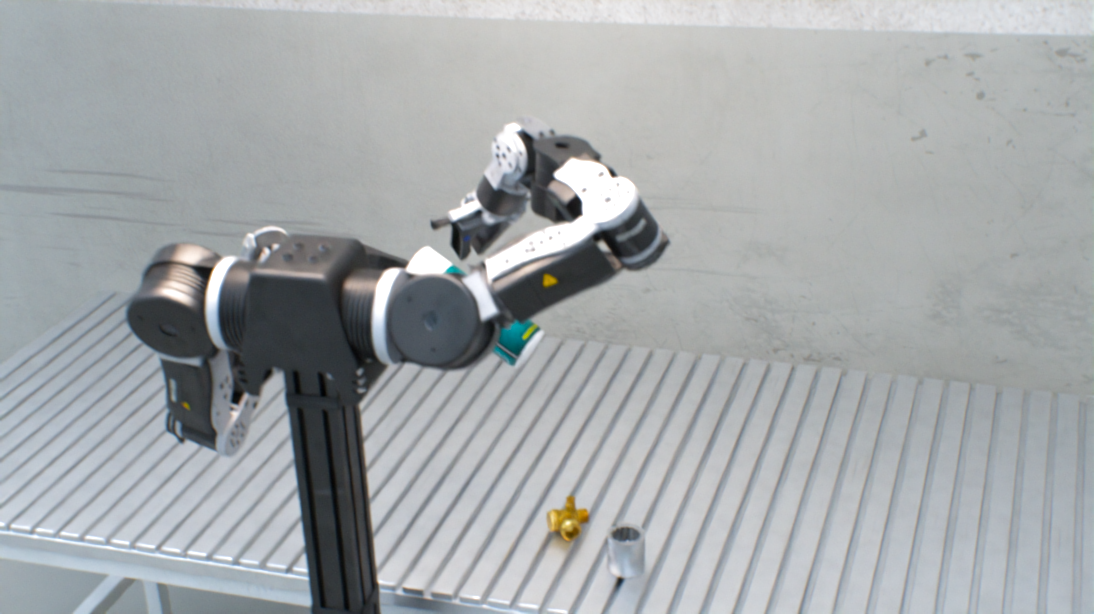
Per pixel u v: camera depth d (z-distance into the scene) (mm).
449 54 2731
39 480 2266
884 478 2170
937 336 2698
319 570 1852
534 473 2219
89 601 2894
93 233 3112
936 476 2170
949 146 2552
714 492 2155
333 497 1798
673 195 2724
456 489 2190
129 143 2998
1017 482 2171
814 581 1983
